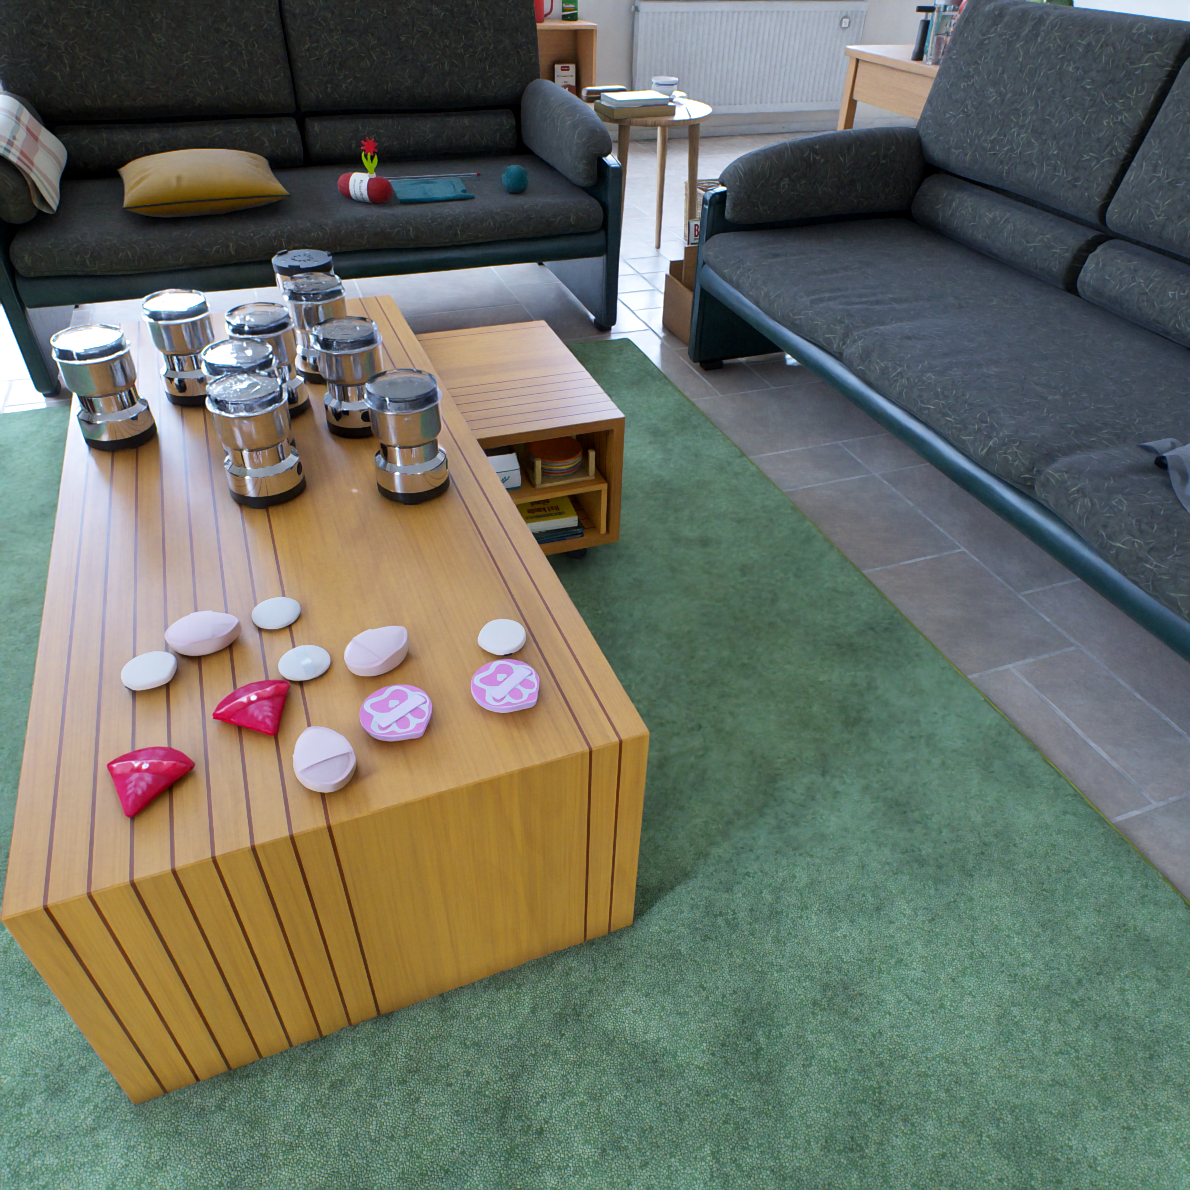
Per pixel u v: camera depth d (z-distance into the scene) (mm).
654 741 1413
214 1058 982
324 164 2701
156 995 880
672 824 1290
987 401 1542
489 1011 1062
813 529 1898
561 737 922
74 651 1004
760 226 2338
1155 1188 936
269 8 2451
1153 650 1640
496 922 1036
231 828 822
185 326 1400
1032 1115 986
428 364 1638
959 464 1570
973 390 1574
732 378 2522
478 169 2715
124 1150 934
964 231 2166
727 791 1341
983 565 1839
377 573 1134
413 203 2405
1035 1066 1029
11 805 1281
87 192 2396
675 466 2096
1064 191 1919
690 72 4756
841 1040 1048
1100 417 1498
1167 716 1506
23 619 1597
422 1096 987
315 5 2476
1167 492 1308
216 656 1004
